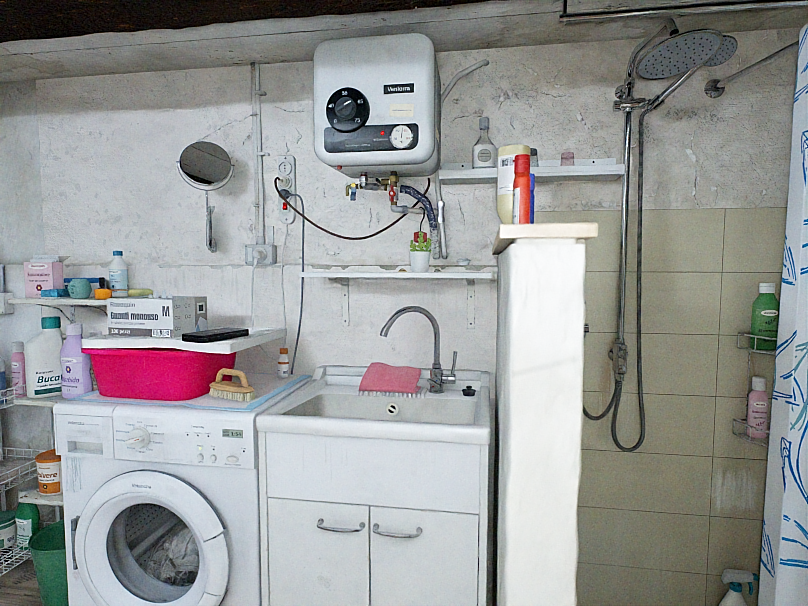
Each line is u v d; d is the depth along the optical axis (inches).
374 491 48.71
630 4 53.82
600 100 63.07
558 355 27.91
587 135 63.63
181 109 72.39
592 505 65.96
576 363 27.73
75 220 76.54
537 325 27.96
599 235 63.28
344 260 70.07
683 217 61.52
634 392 64.01
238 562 52.18
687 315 62.29
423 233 62.12
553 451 28.31
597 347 64.34
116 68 71.46
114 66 70.75
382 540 48.92
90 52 66.13
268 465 50.35
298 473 49.88
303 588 50.70
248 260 70.64
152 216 74.39
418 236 64.81
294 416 49.54
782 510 43.73
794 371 43.78
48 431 78.84
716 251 61.20
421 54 54.25
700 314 62.04
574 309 27.51
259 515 51.97
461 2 40.55
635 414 64.19
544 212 64.16
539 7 54.47
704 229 61.23
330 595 50.27
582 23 58.01
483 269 65.94
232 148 71.51
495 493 59.07
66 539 55.47
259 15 42.61
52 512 79.97
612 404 61.79
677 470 63.87
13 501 80.92
